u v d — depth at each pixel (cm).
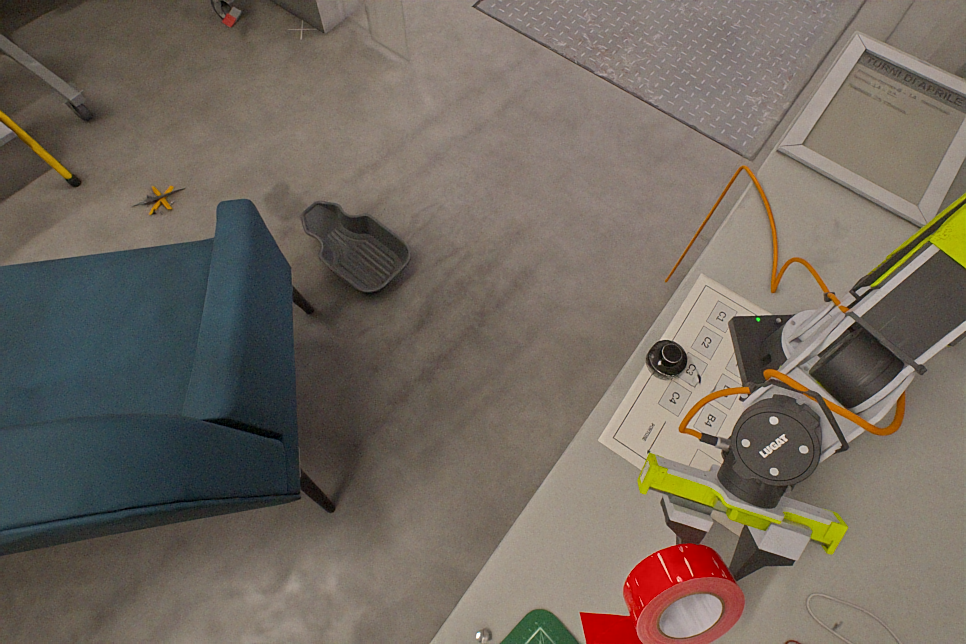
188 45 221.8
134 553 145.7
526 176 200.5
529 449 160.5
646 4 241.3
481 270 184.1
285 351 135.1
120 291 126.9
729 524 68.1
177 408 116.3
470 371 169.6
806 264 70.0
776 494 48.3
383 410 163.8
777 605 64.6
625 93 219.0
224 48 221.8
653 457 53.2
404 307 177.6
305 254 184.3
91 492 69.5
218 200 192.0
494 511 153.2
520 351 172.8
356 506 152.5
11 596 141.0
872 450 72.5
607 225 193.1
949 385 76.6
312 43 224.6
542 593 64.3
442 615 142.3
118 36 222.4
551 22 234.5
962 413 75.0
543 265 185.7
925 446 73.0
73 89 188.8
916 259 43.8
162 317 124.6
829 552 52.4
